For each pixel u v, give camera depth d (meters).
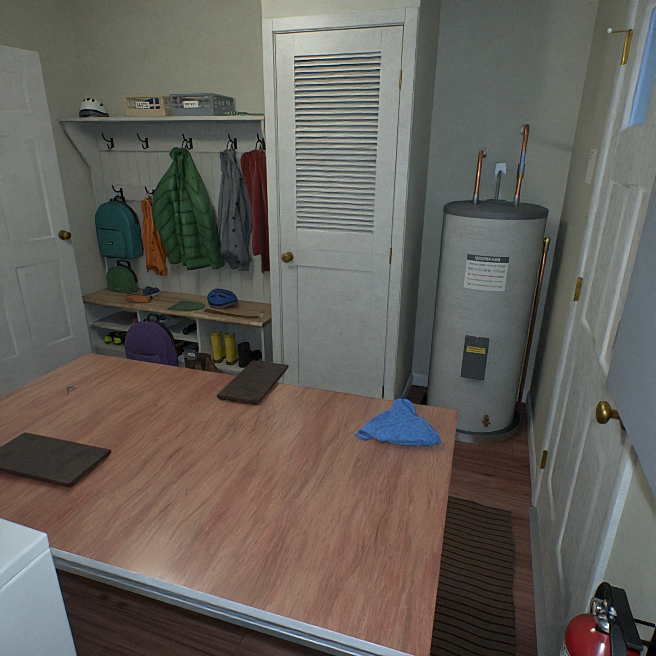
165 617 1.613
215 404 1.483
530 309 2.482
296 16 2.184
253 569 0.899
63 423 1.368
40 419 1.387
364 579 0.882
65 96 3.244
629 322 0.720
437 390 2.690
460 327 2.469
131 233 3.439
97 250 3.673
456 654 1.497
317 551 0.942
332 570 0.900
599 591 0.819
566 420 1.730
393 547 0.954
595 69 2.115
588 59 2.374
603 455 1.215
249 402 1.483
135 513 1.034
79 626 1.578
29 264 3.000
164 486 1.118
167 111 2.957
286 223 2.552
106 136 3.398
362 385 2.736
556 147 2.545
